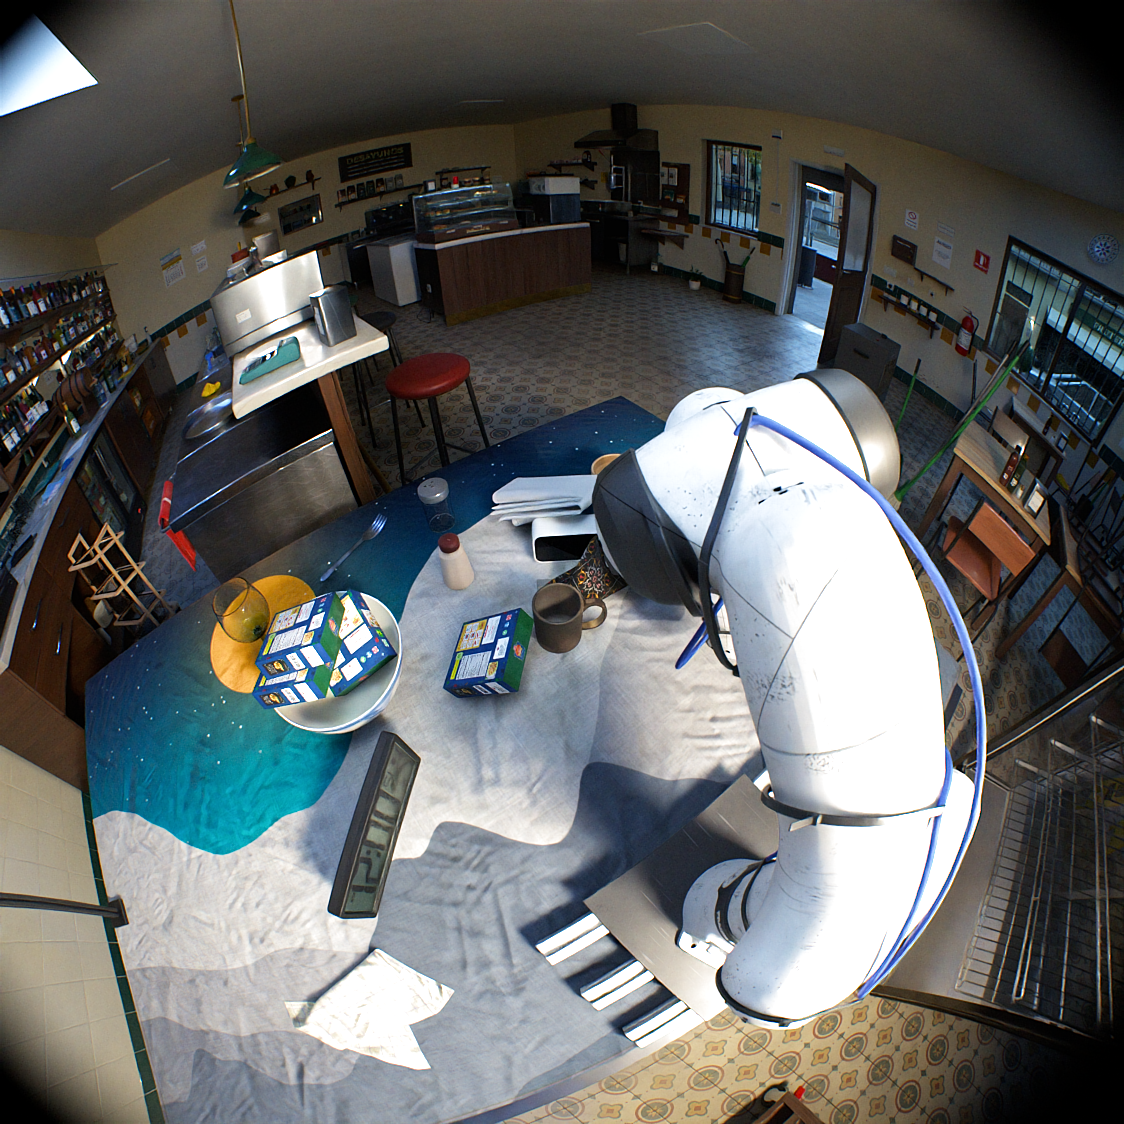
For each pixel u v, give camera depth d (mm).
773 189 3211
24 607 682
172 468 2772
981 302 1962
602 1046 314
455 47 1338
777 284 4081
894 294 2874
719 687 711
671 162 3954
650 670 742
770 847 483
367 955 416
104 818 444
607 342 3482
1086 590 721
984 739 119
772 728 180
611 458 978
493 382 3035
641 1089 509
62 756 763
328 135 3113
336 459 1132
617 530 261
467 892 507
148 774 556
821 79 1115
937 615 1599
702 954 381
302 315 1176
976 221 1449
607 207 4732
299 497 1123
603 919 443
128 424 2234
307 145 3228
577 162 4934
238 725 666
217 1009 249
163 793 538
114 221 1720
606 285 4819
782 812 172
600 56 1679
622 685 727
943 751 147
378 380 3232
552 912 486
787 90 1578
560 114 4447
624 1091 510
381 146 4497
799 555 160
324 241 5305
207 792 564
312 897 472
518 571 895
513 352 3388
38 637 733
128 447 2187
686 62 1565
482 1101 228
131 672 716
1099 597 664
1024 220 1011
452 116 3923
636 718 687
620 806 593
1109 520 1365
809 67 1010
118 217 1703
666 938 413
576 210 3749
